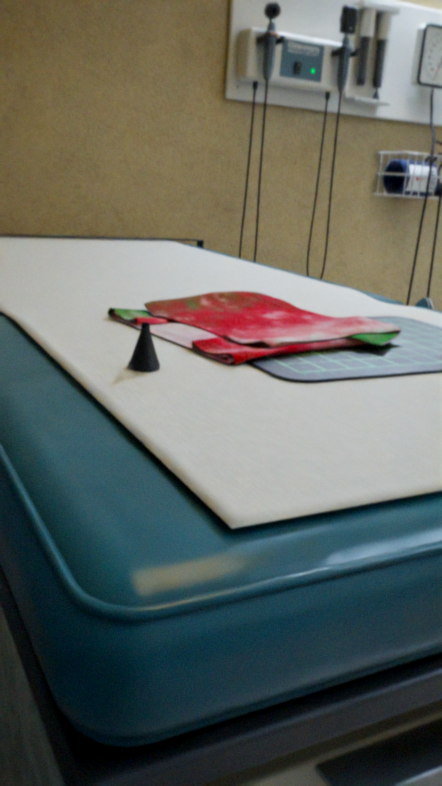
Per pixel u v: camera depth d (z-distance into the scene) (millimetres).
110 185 1800
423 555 327
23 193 1711
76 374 524
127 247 1440
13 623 377
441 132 2221
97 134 1749
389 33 1964
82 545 303
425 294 2387
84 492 343
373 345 678
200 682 277
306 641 298
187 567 289
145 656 265
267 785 414
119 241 1548
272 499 340
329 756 433
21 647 361
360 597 309
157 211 1876
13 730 694
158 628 268
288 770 420
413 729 462
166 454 385
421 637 333
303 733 322
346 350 649
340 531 325
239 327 685
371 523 334
